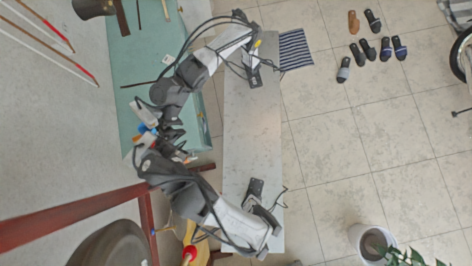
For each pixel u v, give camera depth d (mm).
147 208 696
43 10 691
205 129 1656
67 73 739
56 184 602
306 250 1607
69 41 743
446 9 1933
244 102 1006
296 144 1741
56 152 624
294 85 1826
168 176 377
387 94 1809
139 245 513
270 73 1030
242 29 558
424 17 1929
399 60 1848
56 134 638
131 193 603
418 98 1802
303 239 1620
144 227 678
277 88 1017
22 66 574
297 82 1831
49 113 629
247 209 665
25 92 567
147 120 494
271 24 1924
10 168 490
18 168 507
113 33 1074
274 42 1057
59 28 713
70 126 701
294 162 1717
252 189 930
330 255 1600
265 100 1007
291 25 1921
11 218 288
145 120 493
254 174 950
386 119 1773
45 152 588
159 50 1058
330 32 1908
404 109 1787
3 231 274
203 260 1231
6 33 505
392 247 1272
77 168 692
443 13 1935
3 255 441
